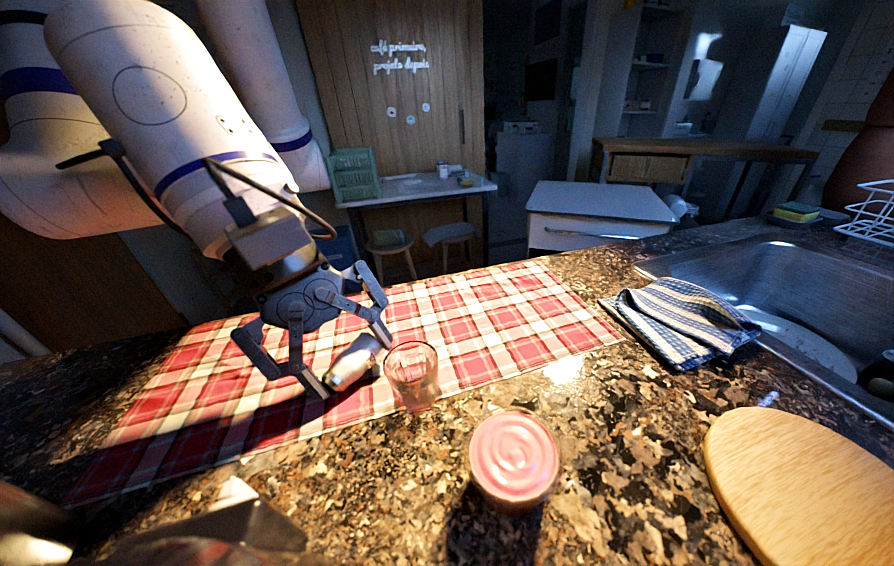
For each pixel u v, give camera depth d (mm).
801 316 585
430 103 1819
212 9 478
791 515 183
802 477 202
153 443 247
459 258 2486
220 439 251
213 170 154
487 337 364
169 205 208
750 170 2821
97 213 269
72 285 969
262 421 267
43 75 246
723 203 2948
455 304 427
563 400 283
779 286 616
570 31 2927
